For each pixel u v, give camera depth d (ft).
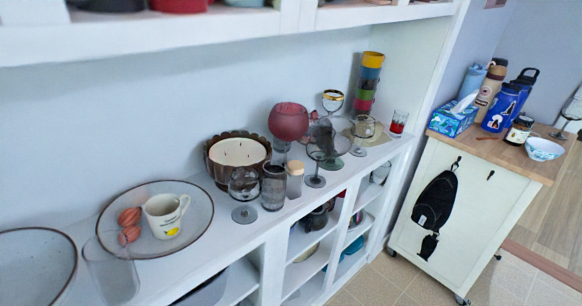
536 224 6.995
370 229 5.326
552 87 4.943
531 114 5.250
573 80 4.748
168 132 2.673
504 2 4.389
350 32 3.840
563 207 7.608
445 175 4.346
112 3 1.248
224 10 1.576
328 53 3.723
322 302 4.942
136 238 2.283
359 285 5.309
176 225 2.308
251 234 2.491
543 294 5.461
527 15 4.880
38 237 2.101
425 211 4.615
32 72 1.844
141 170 2.655
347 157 3.582
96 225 2.261
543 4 4.715
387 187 4.623
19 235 2.077
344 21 2.099
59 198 2.281
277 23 1.702
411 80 3.957
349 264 5.141
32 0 0.980
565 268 5.999
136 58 2.213
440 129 4.344
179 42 1.365
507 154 3.987
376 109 4.489
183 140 2.821
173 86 2.512
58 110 2.022
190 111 2.734
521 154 4.016
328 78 3.952
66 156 2.182
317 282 4.807
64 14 1.046
